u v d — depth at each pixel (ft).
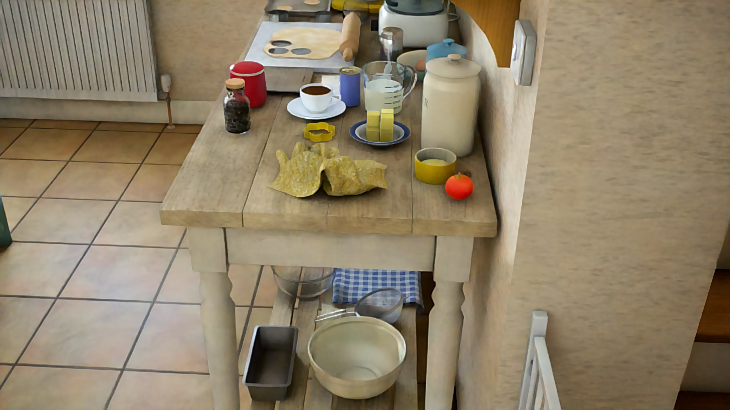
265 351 7.279
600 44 3.923
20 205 10.785
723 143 4.165
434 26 7.827
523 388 4.993
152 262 9.655
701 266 4.564
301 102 6.651
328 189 5.333
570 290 4.691
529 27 4.231
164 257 9.754
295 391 6.843
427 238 5.434
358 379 6.951
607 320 4.792
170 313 8.794
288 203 5.237
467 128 5.751
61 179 11.448
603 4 3.822
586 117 4.125
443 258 5.480
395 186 5.468
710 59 3.937
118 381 7.847
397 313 7.663
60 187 11.241
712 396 6.042
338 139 6.107
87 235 10.159
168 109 12.880
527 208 4.419
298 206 5.205
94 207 10.776
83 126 13.050
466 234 5.141
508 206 4.885
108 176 11.555
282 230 5.452
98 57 12.375
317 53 7.595
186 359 8.140
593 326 4.820
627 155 4.226
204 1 12.174
